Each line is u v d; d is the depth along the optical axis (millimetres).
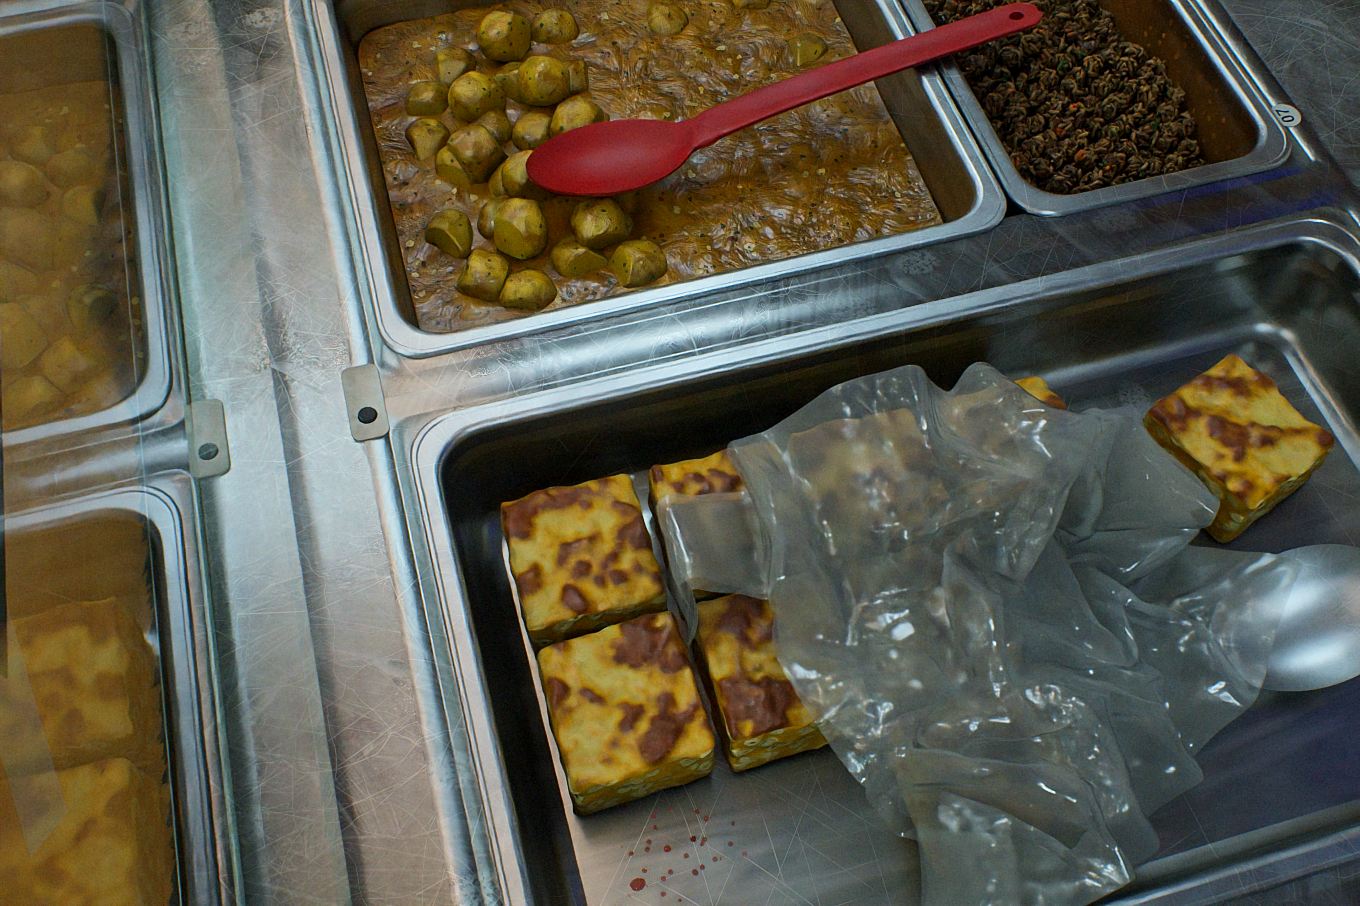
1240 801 639
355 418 676
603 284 775
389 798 576
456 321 760
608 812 634
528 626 641
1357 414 744
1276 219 751
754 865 622
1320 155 777
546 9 898
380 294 717
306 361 697
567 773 601
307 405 682
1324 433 691
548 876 599
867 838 629
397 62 871
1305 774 646
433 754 586
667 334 707
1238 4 845
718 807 636
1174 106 841
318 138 781
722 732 631
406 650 612
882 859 623
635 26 890
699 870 620
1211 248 736
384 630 617
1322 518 720
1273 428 693
